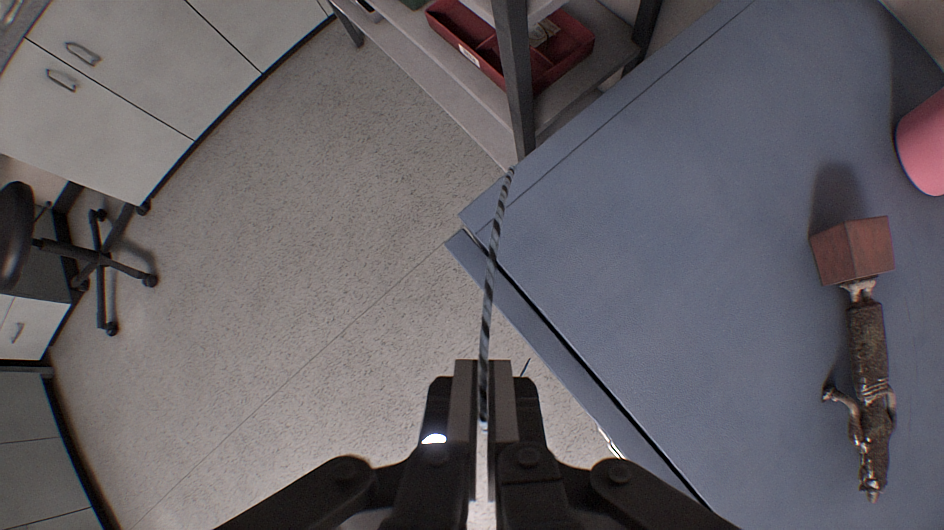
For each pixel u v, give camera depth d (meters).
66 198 1.478
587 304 0.250
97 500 1.231
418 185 1.252
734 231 0.244
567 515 0.068
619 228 0.255
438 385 0.116
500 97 0.653
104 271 1.303
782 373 0.224
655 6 0.537
